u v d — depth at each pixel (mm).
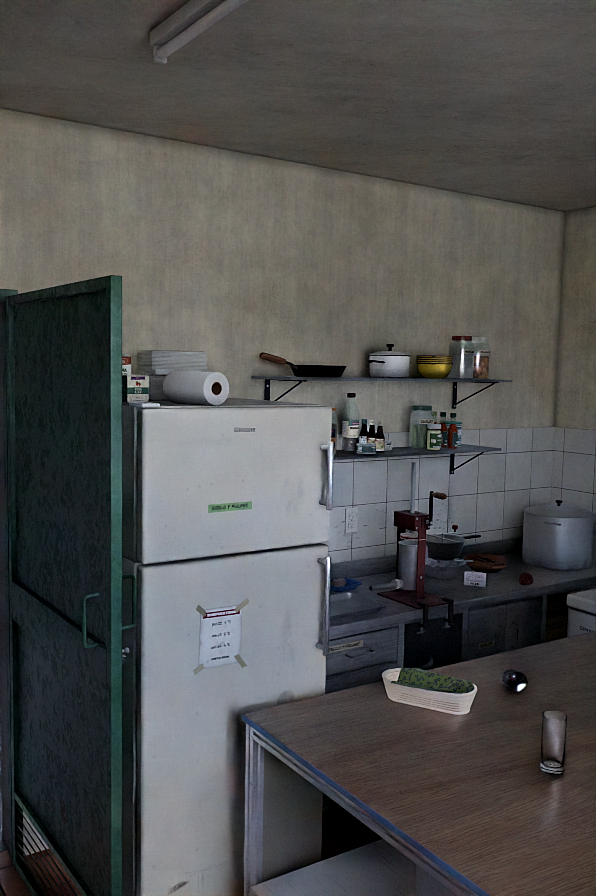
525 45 2227
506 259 4300
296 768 2362
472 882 1768
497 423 4369
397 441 3994
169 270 3270
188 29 2022
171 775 2643
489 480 4369
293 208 3560
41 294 2579
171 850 2667
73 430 2444
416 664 3773
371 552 3965
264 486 2742
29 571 2839
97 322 2264
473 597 3599
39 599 2726
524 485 4523
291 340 3613
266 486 2746
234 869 2809
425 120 2912
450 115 2849
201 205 3321
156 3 2013
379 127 3007
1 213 2903
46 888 2779
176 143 3240
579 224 4436
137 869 2641
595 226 4355
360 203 3754
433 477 4145
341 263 3725
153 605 2556
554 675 2985
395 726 2532
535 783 2197
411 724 2548
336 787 2180
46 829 2784
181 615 2613
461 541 3978
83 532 2408
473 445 4165
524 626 3804
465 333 4184
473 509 4322
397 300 3922
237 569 2712
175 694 2625
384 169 3635
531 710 2672
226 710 2736
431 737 2461
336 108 2797
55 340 2543
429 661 3636
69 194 3027
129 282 3183
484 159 3430
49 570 2667
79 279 3075
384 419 3941
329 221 3669
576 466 4502
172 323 3296
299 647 2878
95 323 2276
